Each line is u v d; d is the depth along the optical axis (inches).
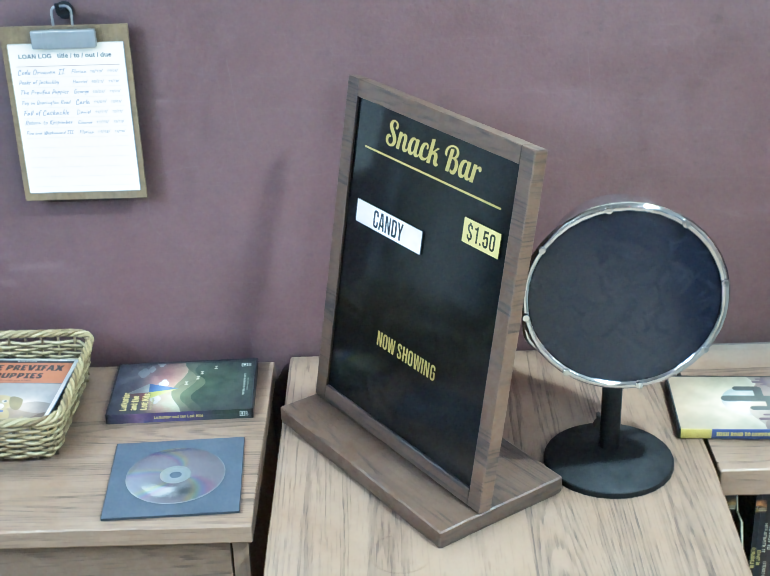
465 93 67.28
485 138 55.17
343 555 57.67
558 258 56.10
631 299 56.74
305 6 65.25
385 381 63.46
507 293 55.21
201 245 70.90
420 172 59.31
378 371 63.84
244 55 66.32
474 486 58.55
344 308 65.58
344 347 66.00
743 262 71.59
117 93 66.22
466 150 56.54
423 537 58.66
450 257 58.29
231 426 67.38
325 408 67.03
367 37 65.96
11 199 69.65
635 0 65.24
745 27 65.88
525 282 55.09
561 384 70.22
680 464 63.21
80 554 61.21
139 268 71.47
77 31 64.53
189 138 68.23
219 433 66.82
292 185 69.42
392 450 63.41
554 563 56.77
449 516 58.54
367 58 66.43
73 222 70.25
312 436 65.19
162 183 69.31
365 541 58.52
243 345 73.61
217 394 69.19
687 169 69.19
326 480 62.83
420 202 59.57
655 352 57.81
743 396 67.48
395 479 61.22
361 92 61.94
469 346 57.95
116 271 71.54
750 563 66.29
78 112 66.64
